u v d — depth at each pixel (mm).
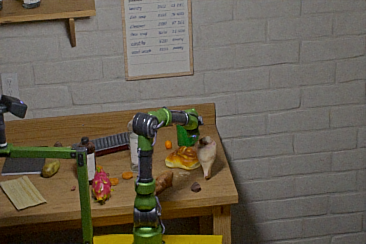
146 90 4300
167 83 4301
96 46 4203
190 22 4200
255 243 4641
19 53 4171
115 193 3843
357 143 4522
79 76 4241
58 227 3826
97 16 4157
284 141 4470
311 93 4402
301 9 4262
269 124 4430
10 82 4199
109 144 4199
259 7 4231
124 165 4054
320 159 4524
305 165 4526
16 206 3760
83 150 3413
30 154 3443
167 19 4188
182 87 4316
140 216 3489
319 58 4348
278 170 4517
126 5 4144
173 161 3997
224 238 3905
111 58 4229
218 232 3892
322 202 4604
